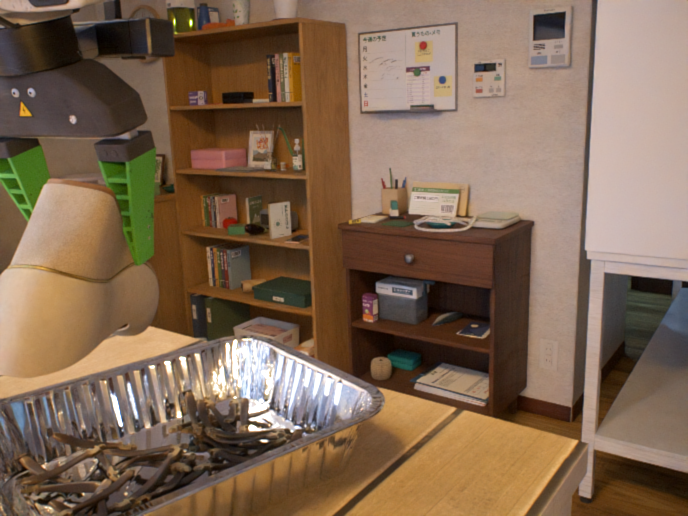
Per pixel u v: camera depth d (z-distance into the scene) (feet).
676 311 9.543
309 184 8.354
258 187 10.077
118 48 1.565
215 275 10.224
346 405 2.023
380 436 2.111
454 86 7.924
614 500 6.394
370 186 8.954
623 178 5.500
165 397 2.261
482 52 7.652
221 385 2.396
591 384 6.082
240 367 2.426
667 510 6.212
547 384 8.042
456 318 8.162
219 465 1.884
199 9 9.341
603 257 5.747
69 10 1.439
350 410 2.004
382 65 8.439
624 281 9.597
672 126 5.212
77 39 1.497
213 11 9.720
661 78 5.185
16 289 1.248
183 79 9.743
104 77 1.458
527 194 7.691
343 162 8.910
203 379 2.351
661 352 8.056
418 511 1.718
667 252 5.428
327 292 8.925
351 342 8.314
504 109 7.640
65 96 1.414
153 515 1.483
